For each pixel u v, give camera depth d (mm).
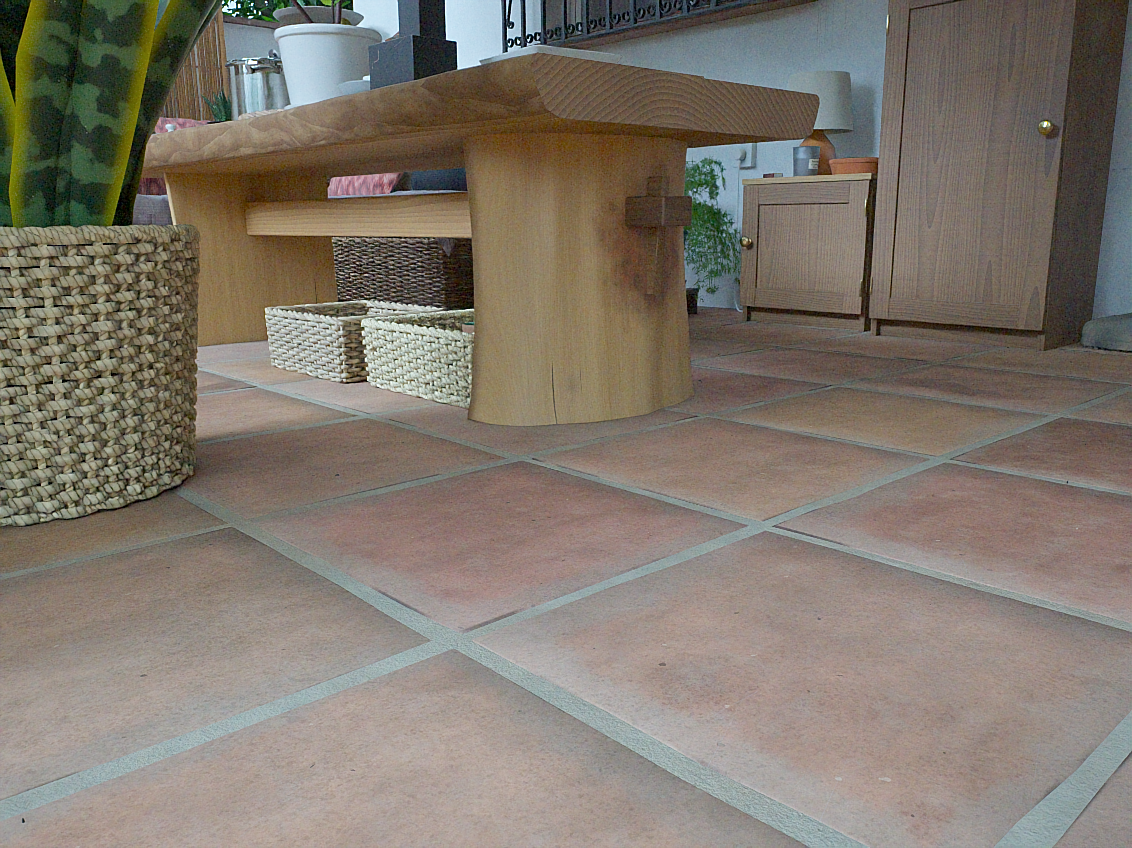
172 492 1173
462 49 4407
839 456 1313
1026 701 647
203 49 4241
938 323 2505
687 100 1391
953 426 1494
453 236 1888
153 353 1099
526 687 677
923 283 2485
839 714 633
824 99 2819
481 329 1557
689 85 1389
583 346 1533
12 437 1014
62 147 1032
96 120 1031
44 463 1037
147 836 515
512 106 1246
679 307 1699
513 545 969
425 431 1505
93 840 512
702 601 822
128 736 616
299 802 543
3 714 646
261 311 2667
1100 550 936
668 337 1667
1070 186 2248
